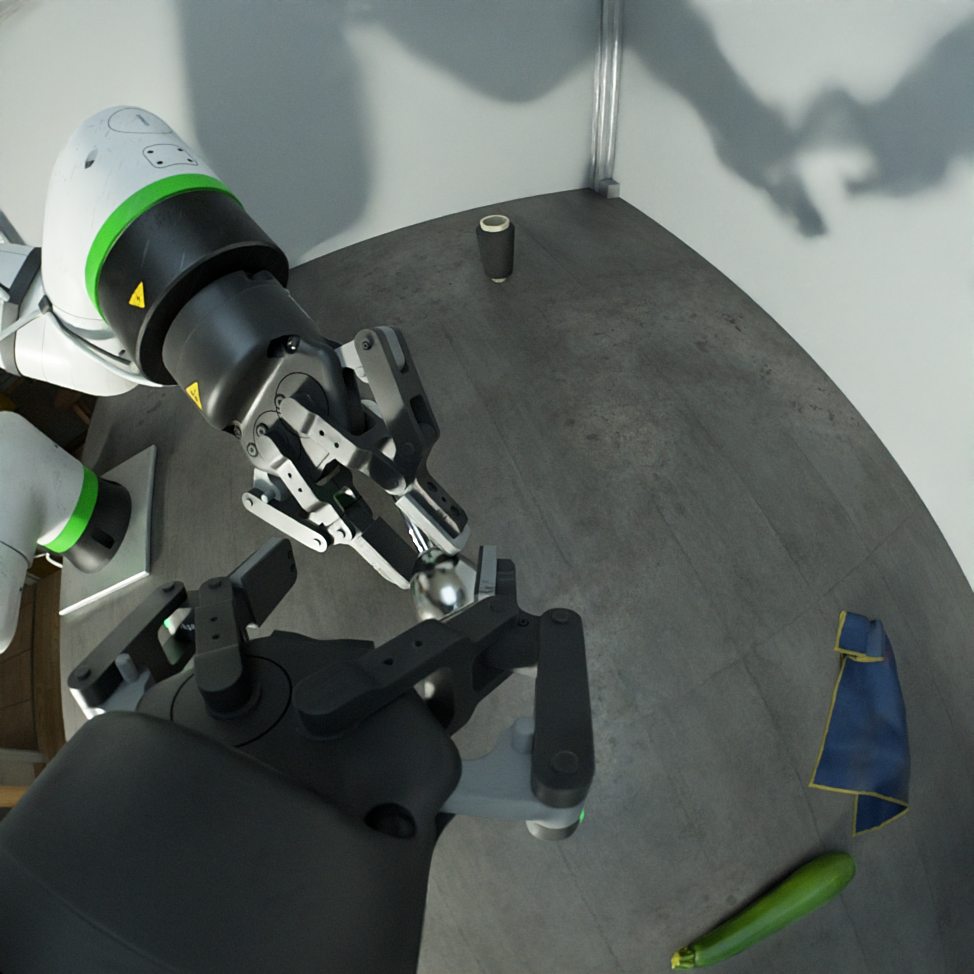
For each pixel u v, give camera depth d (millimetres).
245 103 434
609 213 764
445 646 93
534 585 408
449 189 745
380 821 55
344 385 174
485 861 280
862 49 184
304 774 61
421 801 60
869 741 271
